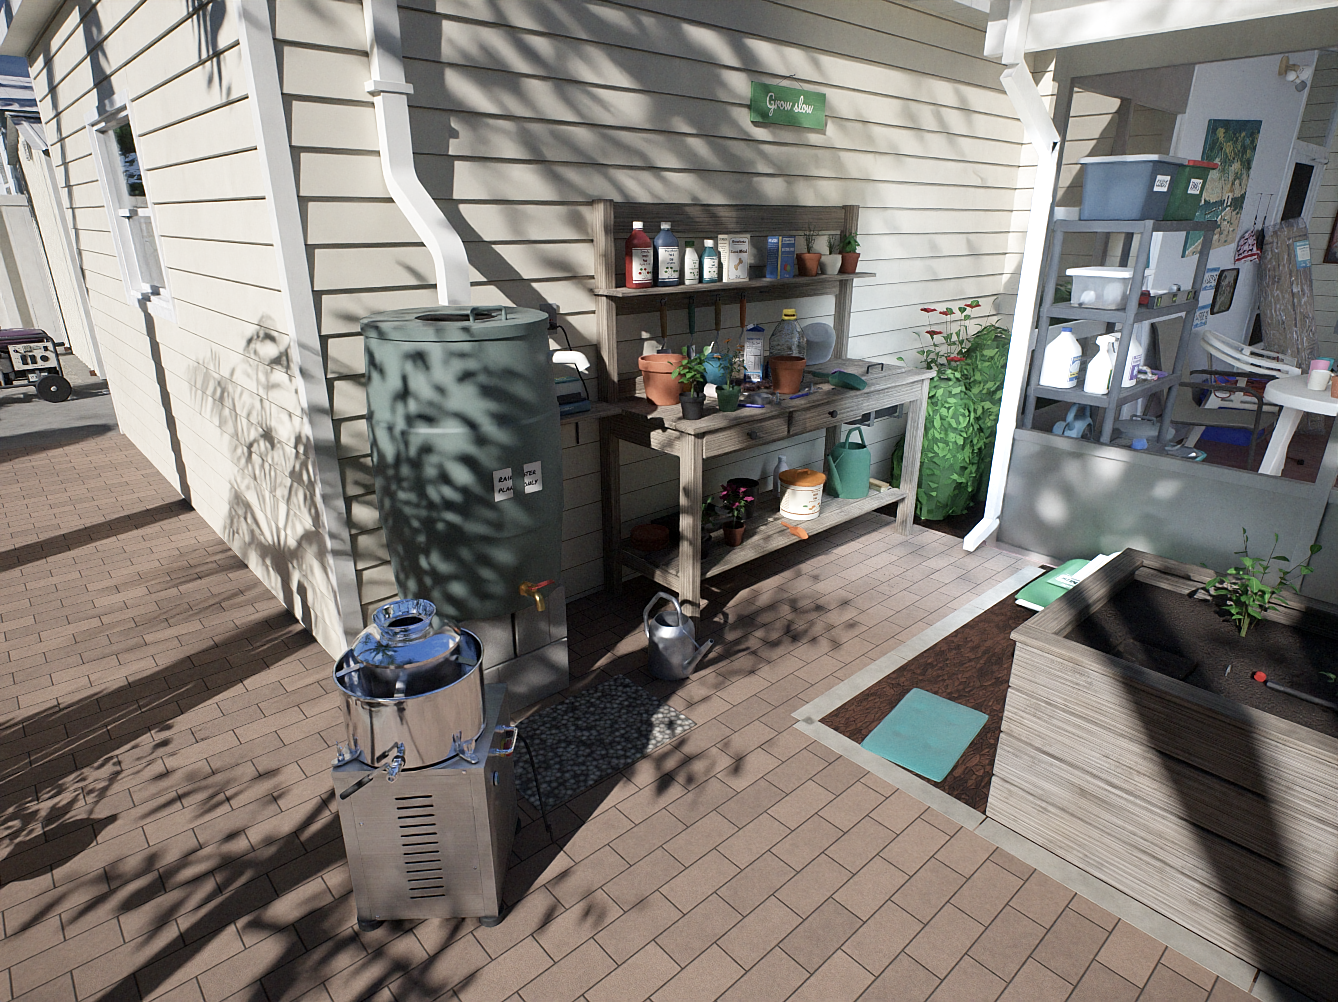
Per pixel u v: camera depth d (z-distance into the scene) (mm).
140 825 2105
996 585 3498
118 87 3311
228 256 2672
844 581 3533
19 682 2750
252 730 2496
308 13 2124
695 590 2995
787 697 2676
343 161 2282
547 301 2866
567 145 2755
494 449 2181
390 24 2213
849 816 2144
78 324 8265
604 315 2980
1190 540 3256
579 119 2756
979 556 3799
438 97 2411
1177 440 5786
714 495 3786
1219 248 5284
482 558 2282
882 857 2006
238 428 3138
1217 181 4819
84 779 2276
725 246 3240
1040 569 3656
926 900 1880
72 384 7638
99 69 3501
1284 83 5306
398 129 2302
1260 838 1643
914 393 3735
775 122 3387
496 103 2540
